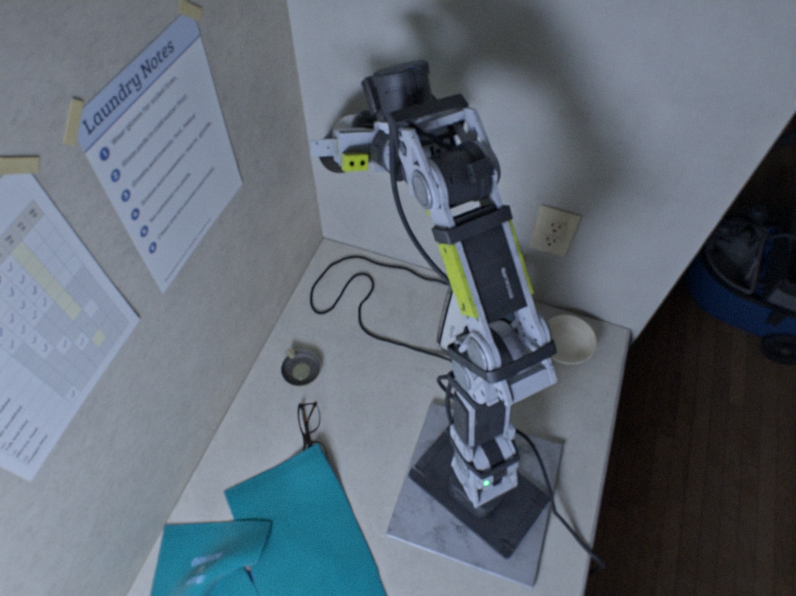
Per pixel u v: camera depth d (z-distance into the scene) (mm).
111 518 814
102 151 592
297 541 957
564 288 1159
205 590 896
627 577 1751
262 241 1019
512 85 835
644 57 734
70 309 615
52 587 727
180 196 745
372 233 1238
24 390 585
